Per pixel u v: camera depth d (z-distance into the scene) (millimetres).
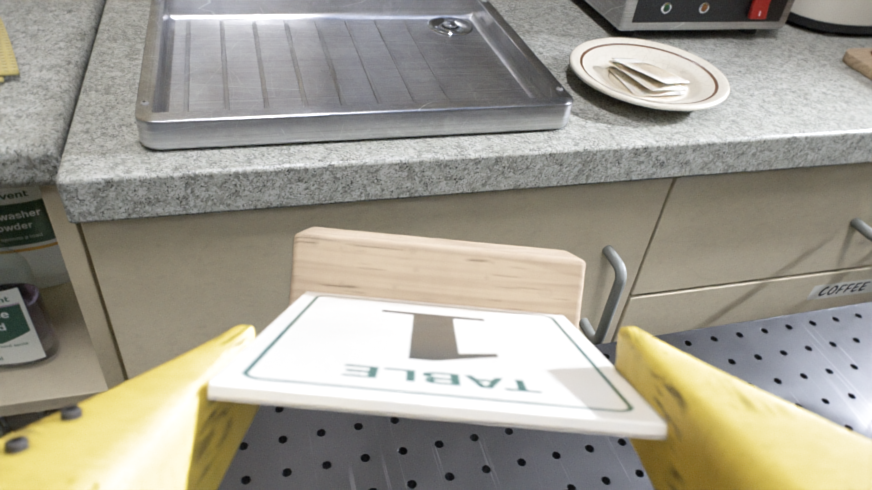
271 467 426
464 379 114
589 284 671
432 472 434
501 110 517
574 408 104
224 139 472
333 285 180
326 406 100
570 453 455
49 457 77
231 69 565
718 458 83
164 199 462
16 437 79
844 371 540
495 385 112
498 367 123
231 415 115
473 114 512
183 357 111
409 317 159
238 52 591
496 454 449
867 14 770
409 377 112
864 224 706
